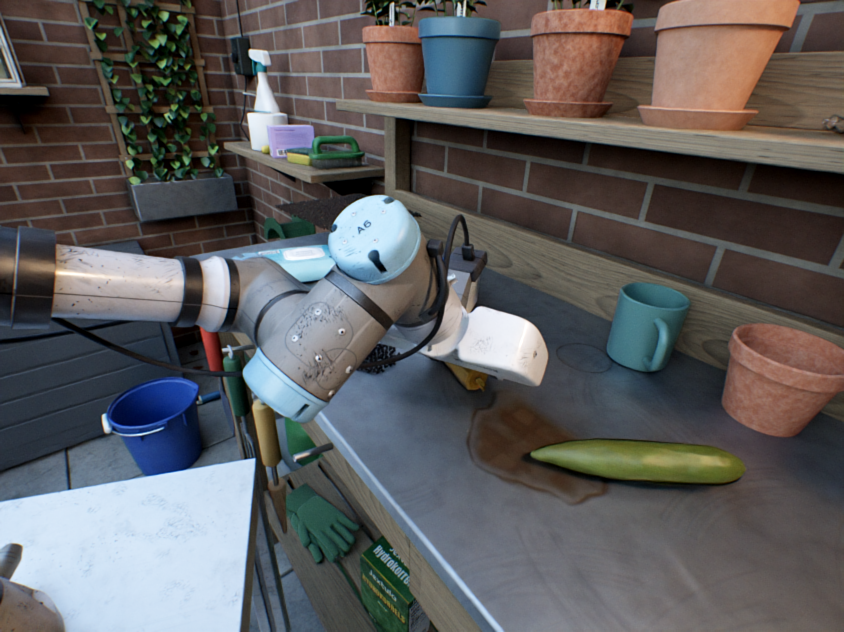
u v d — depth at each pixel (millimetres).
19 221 1575
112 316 303
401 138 975
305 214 796
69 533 506
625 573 314
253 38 1532
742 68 385
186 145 1792
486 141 821
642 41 569
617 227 663
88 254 289
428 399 480
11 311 261
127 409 1424
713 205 555
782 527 352
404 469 392
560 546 331
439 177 953
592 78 512
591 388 508
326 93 1238
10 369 1312
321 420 452
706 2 368
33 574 464
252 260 385
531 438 431
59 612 425
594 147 658
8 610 368
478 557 321
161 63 1612
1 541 496
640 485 385
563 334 618
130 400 1432
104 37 1486
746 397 447
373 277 290
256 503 592
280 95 1482
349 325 292
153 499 550
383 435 429
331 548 961
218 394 1764
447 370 530
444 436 430
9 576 421
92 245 1735
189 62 1687
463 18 598
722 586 308
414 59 760
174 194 1726
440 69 643
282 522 670
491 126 563
